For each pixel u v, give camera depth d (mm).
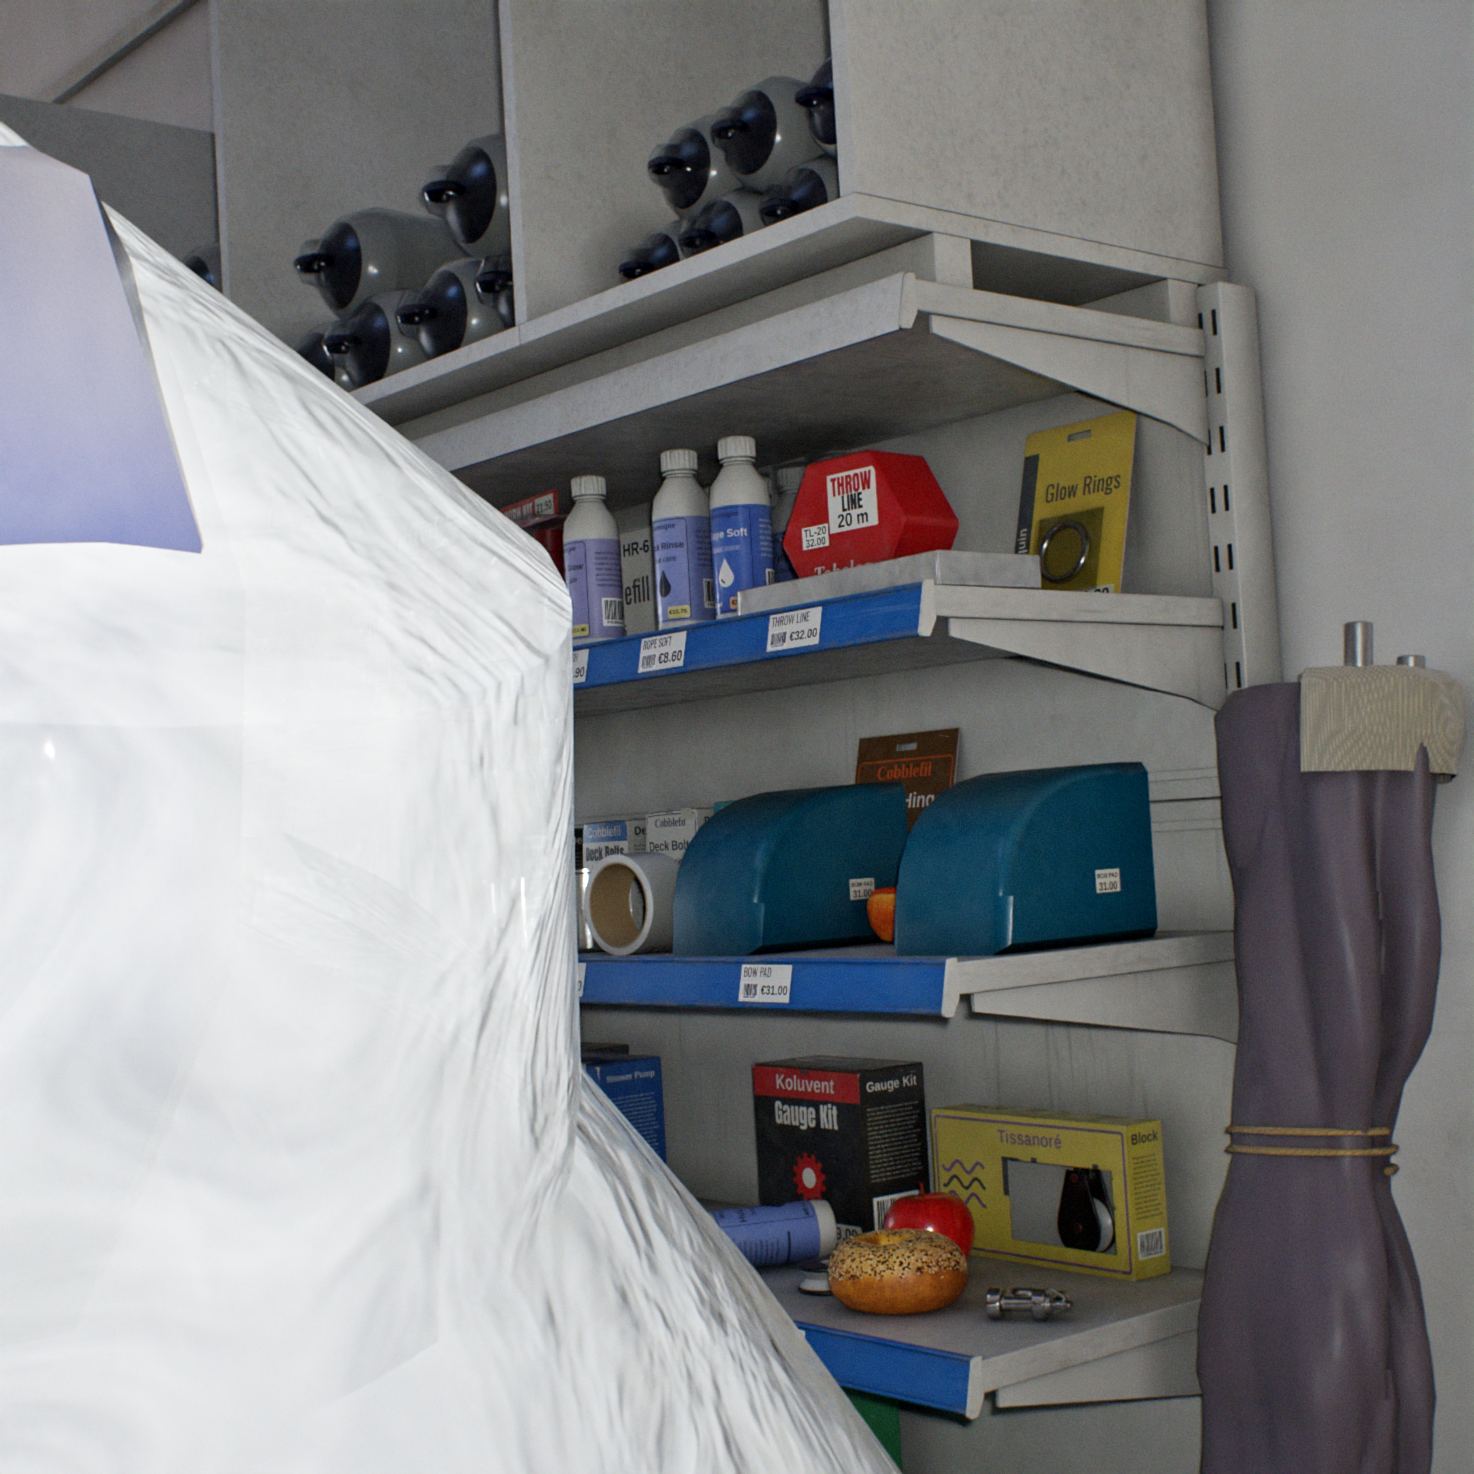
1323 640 1800
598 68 1982
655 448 2092
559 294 1935
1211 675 1799
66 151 2936
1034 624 1663
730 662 1748
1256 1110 1661
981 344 1647
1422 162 1723
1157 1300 1727
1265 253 1840
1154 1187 1825
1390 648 1751
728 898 1863
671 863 1992
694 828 2207
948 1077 2078
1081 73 1756
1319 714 1630
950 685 2069
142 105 3541
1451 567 1708
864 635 1630
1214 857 1831
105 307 199
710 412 1934
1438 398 1715
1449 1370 1719
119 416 192
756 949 1840
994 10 1693
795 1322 1711
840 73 1591
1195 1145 1851
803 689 2232
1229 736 1721
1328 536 1795
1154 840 1880
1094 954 1674
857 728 2170
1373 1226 1592
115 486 187
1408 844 1613
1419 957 1605
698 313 1839
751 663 1910
